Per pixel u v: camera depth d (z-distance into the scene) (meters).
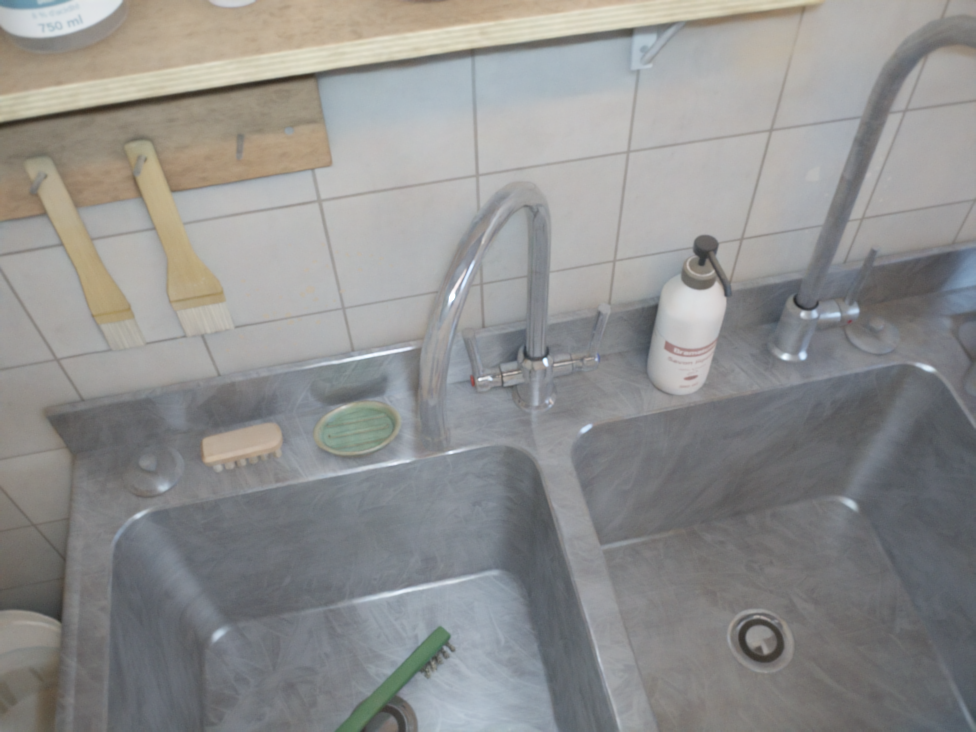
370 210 0.846
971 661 1.083
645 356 1.087
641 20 0.575
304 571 1.135
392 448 1.011
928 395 1.089
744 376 1.065
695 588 1.218
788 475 1.228
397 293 0.942
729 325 1.097
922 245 1.078
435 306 0.678
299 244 0.859
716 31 0.773
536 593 1.145
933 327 1.107
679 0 0.569
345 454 0.990
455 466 1.031
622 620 0.881
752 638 1.169
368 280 0.917
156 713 0.960
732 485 1.213
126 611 0.940
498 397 1.052
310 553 1.106
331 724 1.113
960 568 1.080
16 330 0.862
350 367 0.999
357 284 0.918
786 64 0.817
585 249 0.953
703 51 0.786
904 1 0.789
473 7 0.564
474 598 1.216
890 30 0.812
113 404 0.959
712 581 1.224
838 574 1.226
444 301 0.674
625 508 1.195
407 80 0.744
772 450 1.166
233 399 0.997
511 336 1.020
